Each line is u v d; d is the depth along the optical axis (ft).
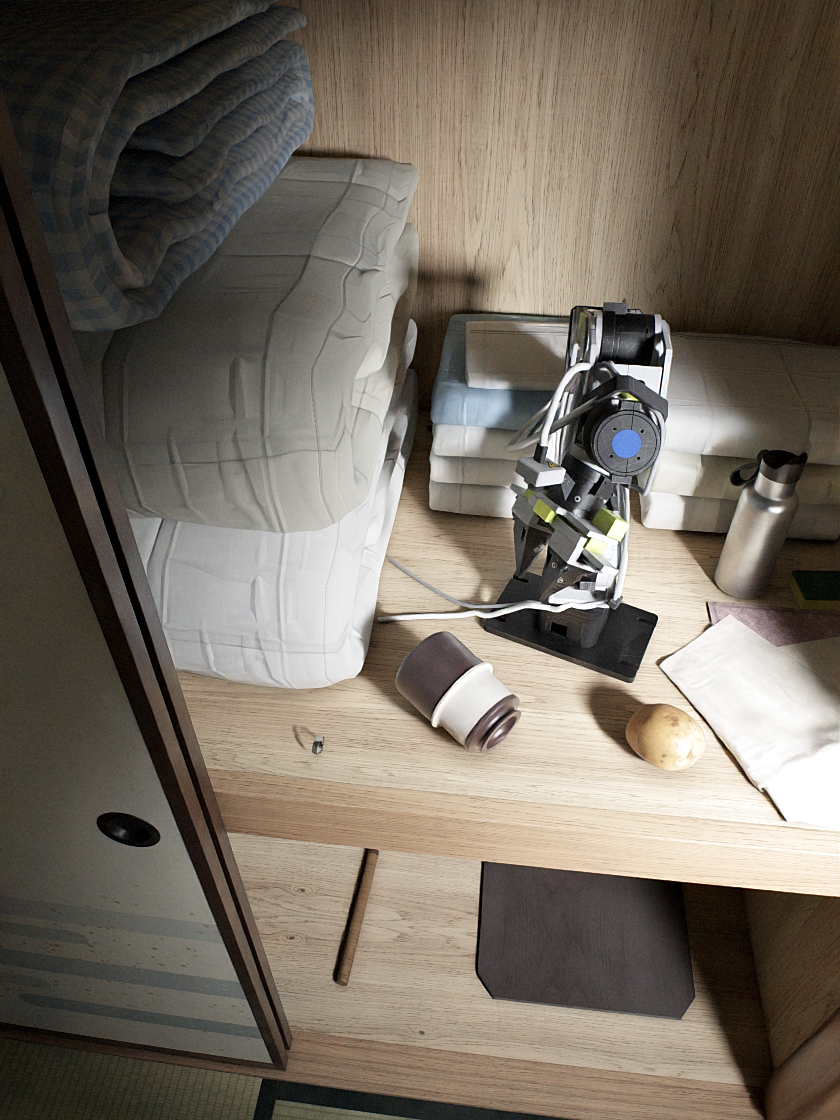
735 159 3.821
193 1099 4.408
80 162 1.852
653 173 3.910
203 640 2.939
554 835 2.892
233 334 2.376
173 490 2.510
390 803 2.935
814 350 4.090
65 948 3.619
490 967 4.889
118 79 1.980
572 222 4.114
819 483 3.725
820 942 4.053
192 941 3.368
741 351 4.070
